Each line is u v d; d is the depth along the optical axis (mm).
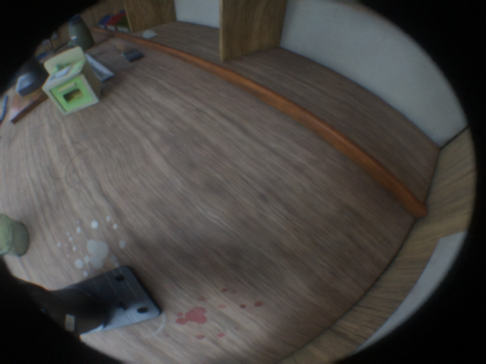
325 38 333
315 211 233
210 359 142
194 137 283
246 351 149
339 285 188
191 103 317
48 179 248
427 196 240
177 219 228
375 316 124
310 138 285
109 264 197
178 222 226
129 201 237
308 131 292
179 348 149
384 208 233
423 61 203
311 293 185
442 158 264
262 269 202
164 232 220
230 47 360
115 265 197
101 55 449
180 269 200
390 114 328
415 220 226
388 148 283
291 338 157
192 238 218
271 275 198
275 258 207
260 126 294
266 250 212
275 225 226
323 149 277
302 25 340
